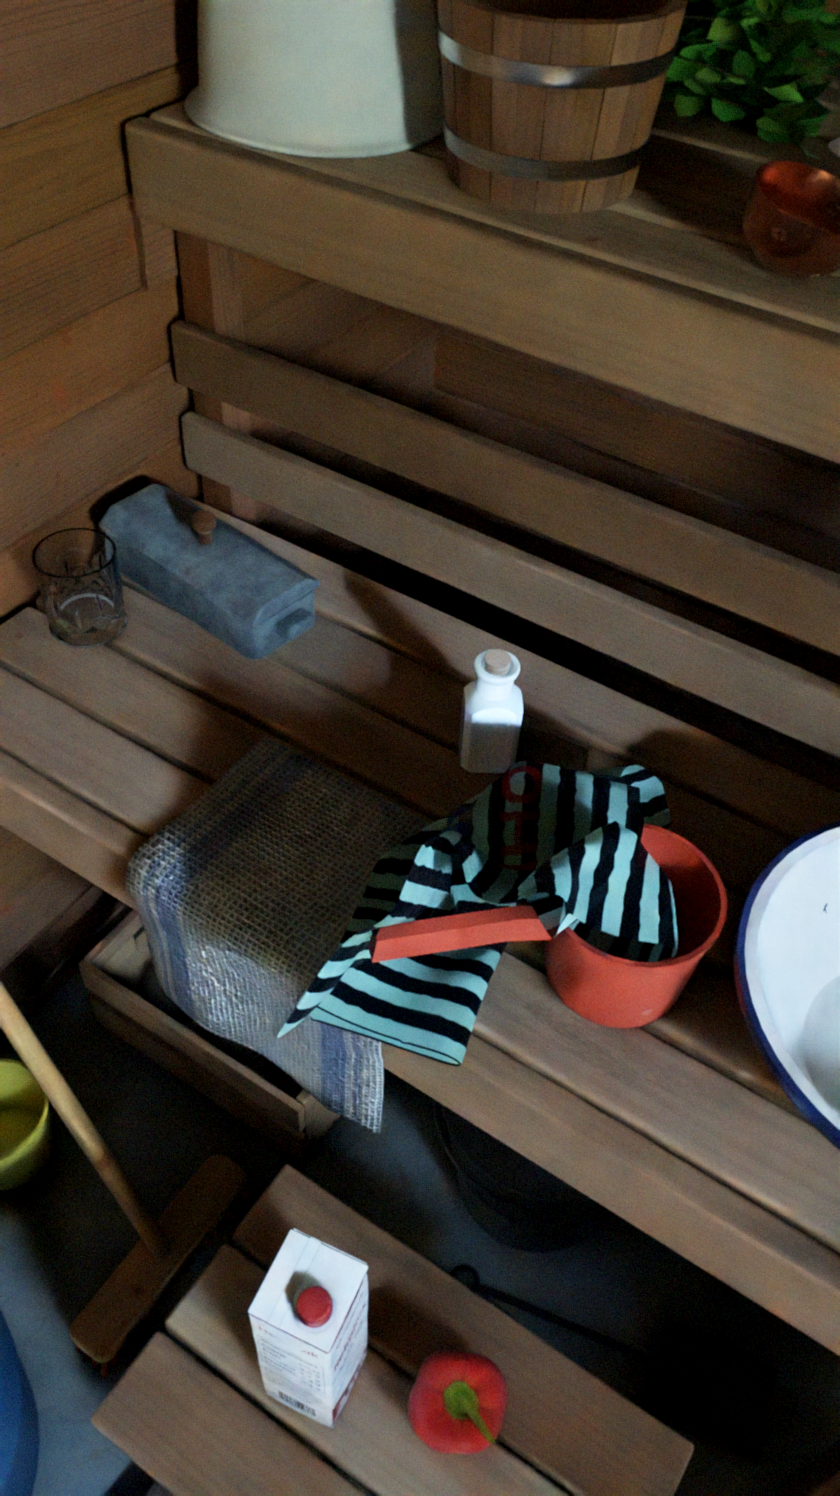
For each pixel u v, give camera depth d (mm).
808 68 1151
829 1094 896
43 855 1507
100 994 1554
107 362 1228
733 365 898
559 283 939
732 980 972
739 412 919
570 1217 1327
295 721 1155
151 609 1262
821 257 880
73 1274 1411
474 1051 915
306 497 1304
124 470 1322
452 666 1219
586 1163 893
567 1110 885
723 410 925
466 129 968
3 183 1030
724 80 1120
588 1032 931
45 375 1165
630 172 996
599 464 1756
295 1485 975
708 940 862
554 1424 1012
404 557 1273
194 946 1028
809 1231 835
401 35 1022
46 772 1102
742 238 969
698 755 1145
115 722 1149
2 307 1086
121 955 1592
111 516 1266
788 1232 828
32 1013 1644
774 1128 881
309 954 959
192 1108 1560
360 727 1153
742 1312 1408
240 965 999
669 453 1678
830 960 973
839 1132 763
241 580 1191
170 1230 1399
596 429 1723
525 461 1108
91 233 1137
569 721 1170
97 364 1218
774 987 913
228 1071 1455
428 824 1065
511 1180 1262
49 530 1263
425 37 1050
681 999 955
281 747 1124
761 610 1055
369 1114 1048
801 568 1011
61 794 1078
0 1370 1107
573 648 2016
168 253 1218
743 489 1646
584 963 873
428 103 1086
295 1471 982
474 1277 1414
